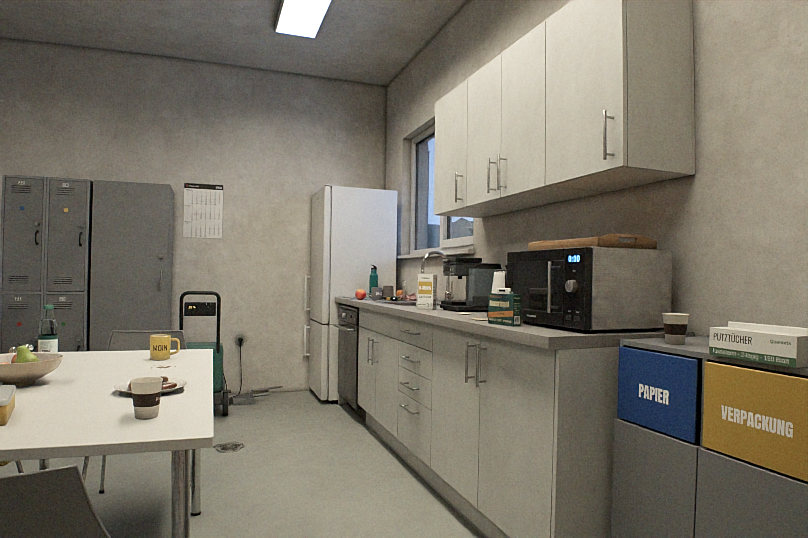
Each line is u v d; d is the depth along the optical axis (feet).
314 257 15.747
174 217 15.027
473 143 9.017
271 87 15.970
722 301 5.687
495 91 8.328
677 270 6.275
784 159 5.046
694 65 6.058
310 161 16.373
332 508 7.985
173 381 5.257
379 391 11.046
